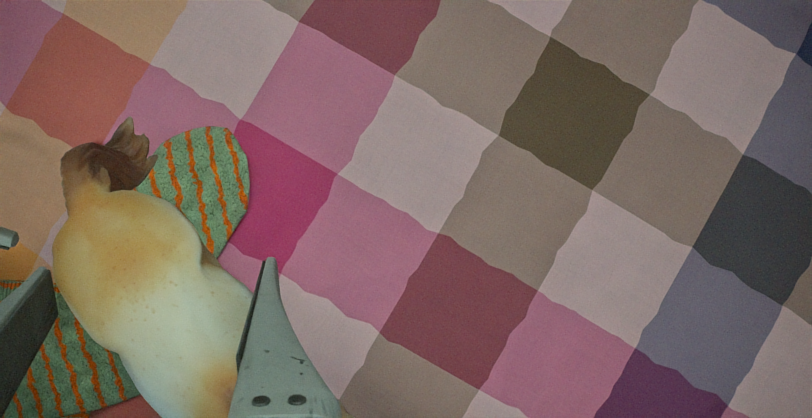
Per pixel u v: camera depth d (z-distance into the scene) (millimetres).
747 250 622
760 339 620
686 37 627
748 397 620
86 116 644
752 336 621
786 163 622
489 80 632
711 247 623
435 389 629
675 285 624
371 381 631
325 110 636
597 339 625
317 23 638
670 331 623
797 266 620
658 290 624
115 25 644
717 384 621
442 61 634
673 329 623
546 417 626
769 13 625
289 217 636
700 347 622
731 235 623
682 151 625
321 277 634
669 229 625
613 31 629
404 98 634
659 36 628
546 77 630
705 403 621
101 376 626
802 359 619
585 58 630
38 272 330
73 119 644
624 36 629
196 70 641
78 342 624
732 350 621
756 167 623
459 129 632
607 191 627
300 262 635
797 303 620
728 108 625
